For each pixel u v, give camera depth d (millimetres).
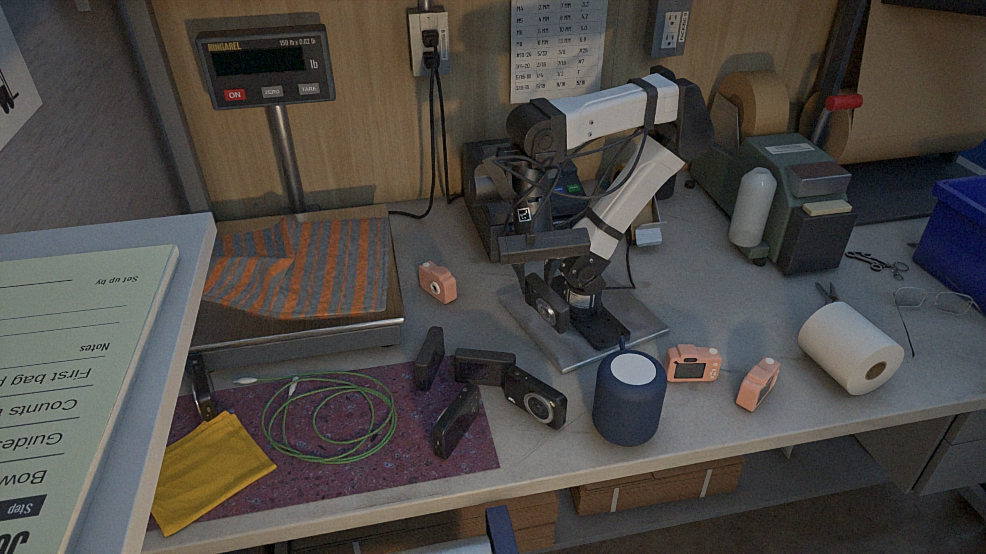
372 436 951
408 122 1401
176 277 461
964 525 1800
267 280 1089
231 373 1059
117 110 1086
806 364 1065
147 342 402
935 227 1228
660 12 1326
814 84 1555
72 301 420
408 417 979
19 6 807
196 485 880
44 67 851
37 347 386
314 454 925
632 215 1045
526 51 1346
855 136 1419
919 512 1833
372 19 1265
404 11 1269
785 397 1007
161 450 356
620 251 1331
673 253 1323
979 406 1016
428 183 1495
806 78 1541
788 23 1450
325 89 1207
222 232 1256
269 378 1040
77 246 493
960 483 1250
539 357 1083
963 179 1210
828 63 1530
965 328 1132
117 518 307
